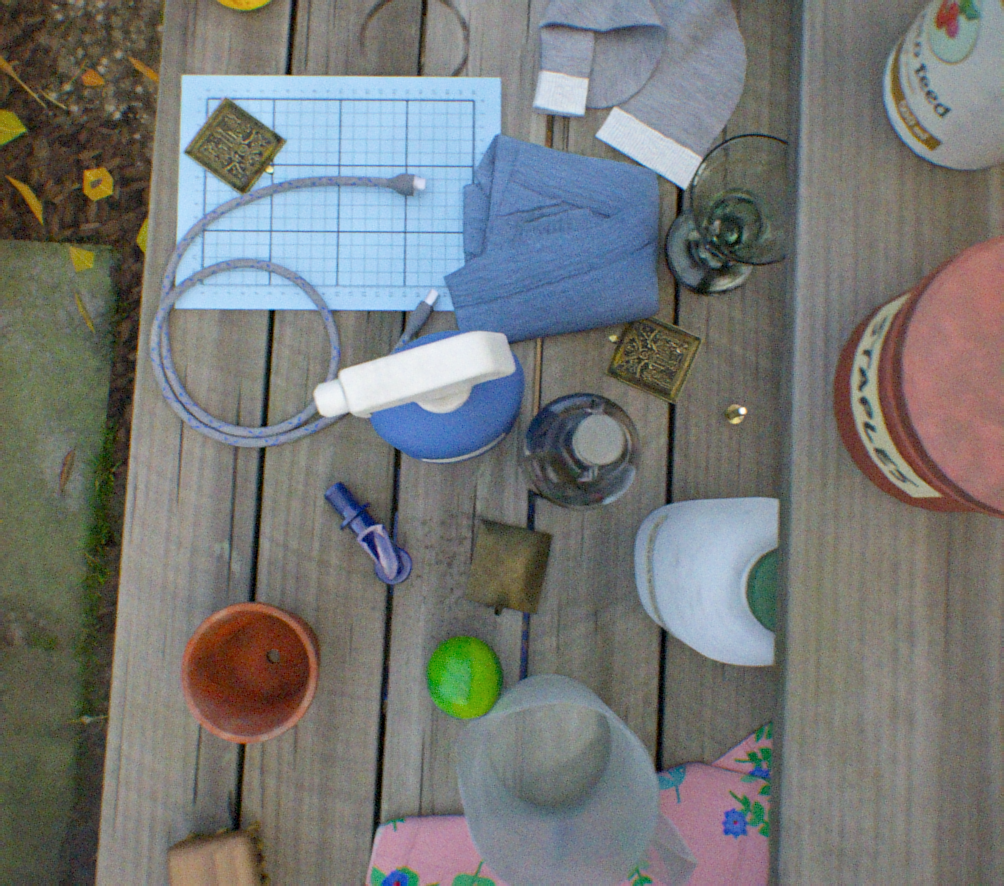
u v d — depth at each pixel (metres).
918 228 0.408
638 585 0.705
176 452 0.742
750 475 0.740
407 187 0.740
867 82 0.413
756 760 0.723
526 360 0.747
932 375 0.325
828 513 0.399
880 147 0.411
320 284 0.748
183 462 0.741
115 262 1.563
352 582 0.734
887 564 0.398
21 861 1.494
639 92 0.760
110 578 1.528
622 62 0.761
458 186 0.754
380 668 0.730
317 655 0.668
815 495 0.400
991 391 0.325
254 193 0.746
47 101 1.584
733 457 0.741
